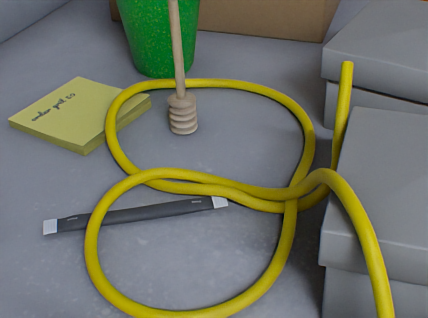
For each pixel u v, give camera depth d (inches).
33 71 21.54
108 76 21.07
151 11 18.93
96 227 14.41
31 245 14.63
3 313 13.02
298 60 21.53
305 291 13.22
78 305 13.13
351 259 11.18
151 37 19.59
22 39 23.62
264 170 16.63
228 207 15.48
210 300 13.11
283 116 18.71
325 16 22.01
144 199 15.83
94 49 22.74
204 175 15.98
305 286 13.34
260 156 17.14
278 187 16.04
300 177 15.40
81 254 14.33
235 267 13.85
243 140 17.78
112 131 17.39
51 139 17.89
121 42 23.13
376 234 10.88
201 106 19.33
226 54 22.07
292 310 12.83
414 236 10.81
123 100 18.55
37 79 21.07
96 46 22.93
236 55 21.98
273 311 12.83
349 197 11.03
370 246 10.48
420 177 12.10
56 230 14.74
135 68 21.46
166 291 13.35
